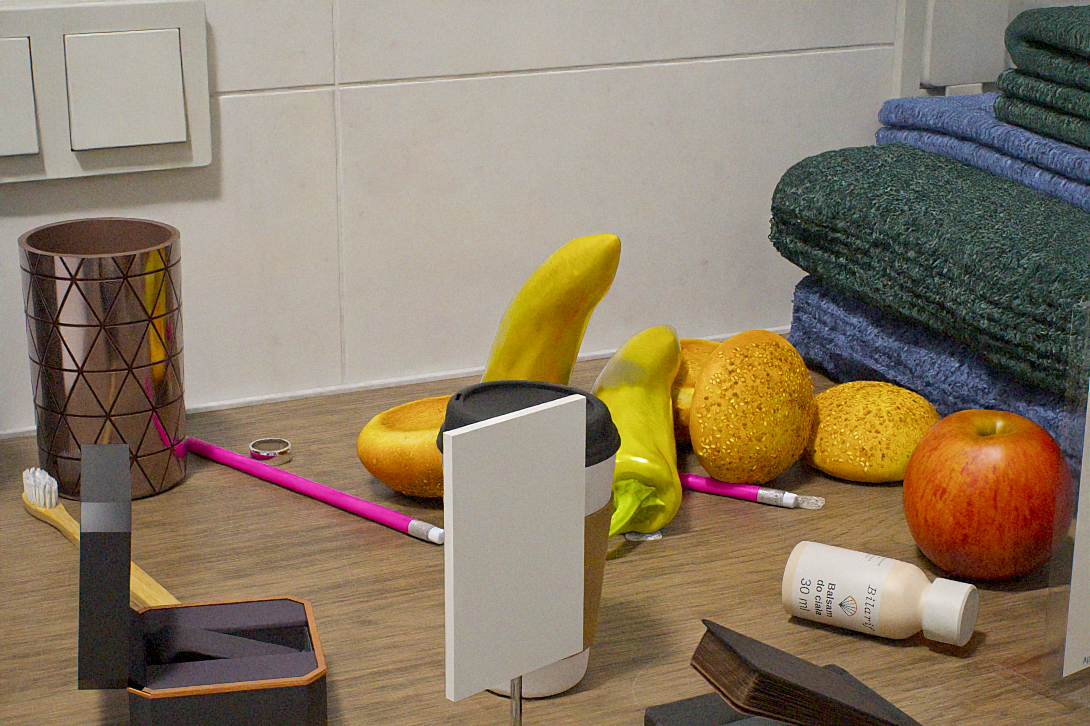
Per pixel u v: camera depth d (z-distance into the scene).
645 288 1.155
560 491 0.671
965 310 0.959
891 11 1.170
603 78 1.107
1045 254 0.929
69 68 0.977
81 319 0.911
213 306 1.053
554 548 0.675
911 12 1.165
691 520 0.925
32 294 0.918
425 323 1.105
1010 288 0.930
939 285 0.982
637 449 0.895
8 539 0.900
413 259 1.091
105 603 0.690
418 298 1.099
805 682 0.676
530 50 1.085
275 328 1.070
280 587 0.854
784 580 0.814
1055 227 0.969
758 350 0.942
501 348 0.953
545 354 0.938
